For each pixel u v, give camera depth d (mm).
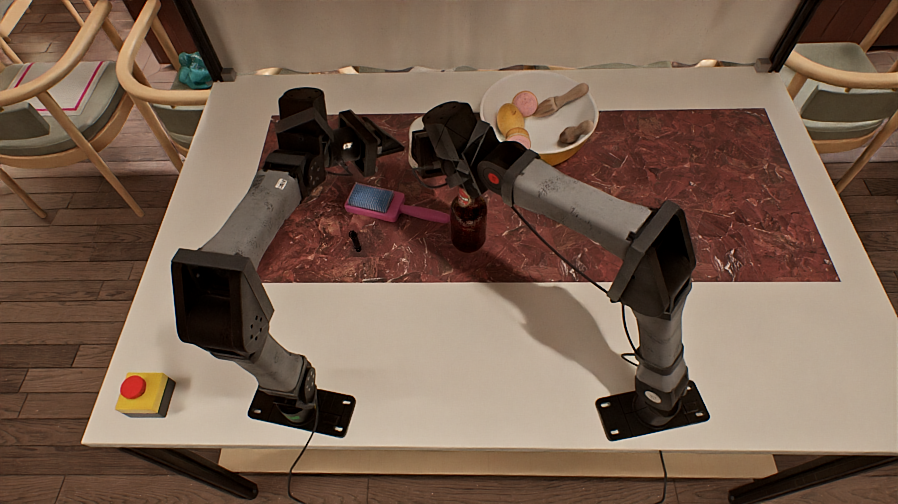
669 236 679
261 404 971
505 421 949
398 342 1037
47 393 1839
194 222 1213
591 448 920
